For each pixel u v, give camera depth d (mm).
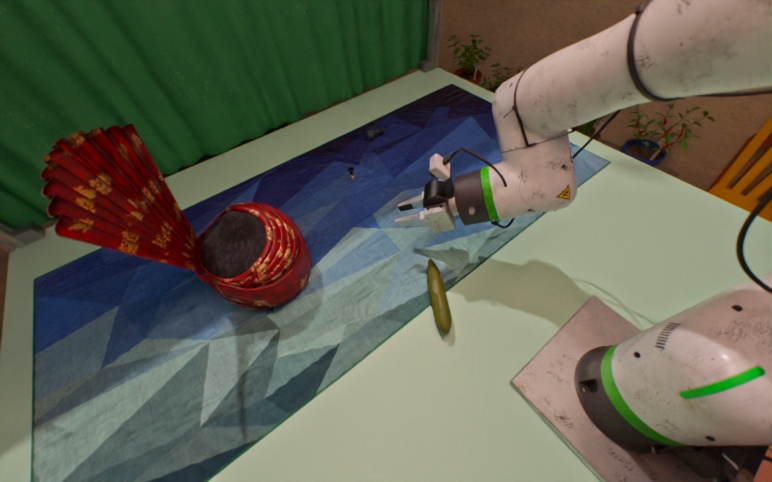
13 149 674
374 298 621
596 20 1287
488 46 1749
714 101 1135
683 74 243
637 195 758
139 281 678
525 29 1536
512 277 635
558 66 354
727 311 322
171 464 466
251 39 841
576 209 740
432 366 534
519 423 475
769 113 1044
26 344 602
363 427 483
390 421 486
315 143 972
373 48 1071
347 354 554
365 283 644
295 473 452
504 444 459
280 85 952
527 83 400
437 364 536
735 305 326
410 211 765
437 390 510
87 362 571
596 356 478
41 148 712
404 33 1114
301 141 983
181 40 744
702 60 225
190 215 799
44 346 596
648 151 1266
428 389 512
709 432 310
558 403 475
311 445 472
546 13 1423
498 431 470
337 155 925
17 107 656
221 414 505
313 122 1050
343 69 1049
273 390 523
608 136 1494
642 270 628
